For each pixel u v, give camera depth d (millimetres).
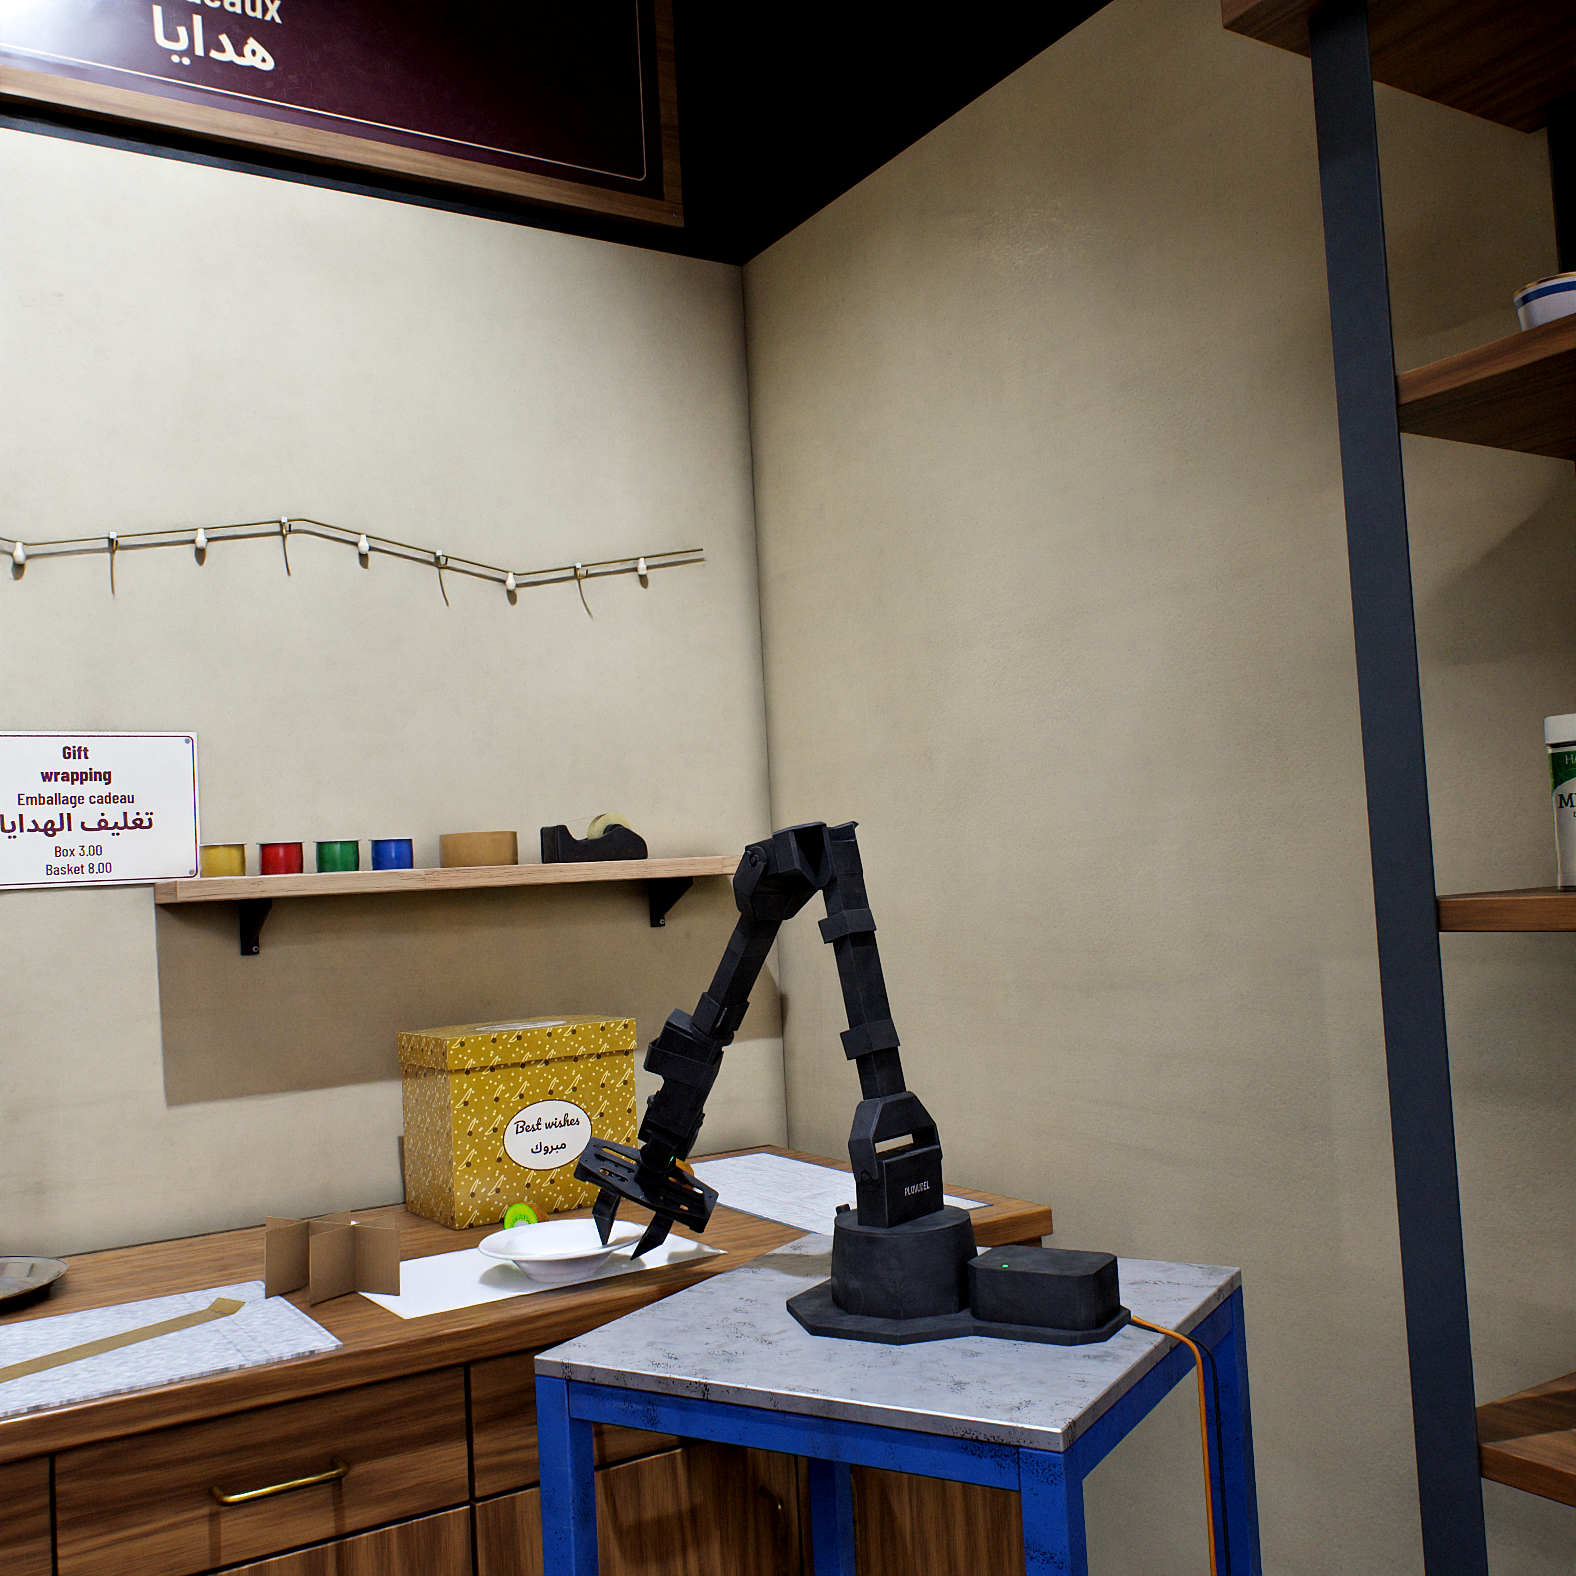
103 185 2100
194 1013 2080
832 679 2415
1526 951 1446
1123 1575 1906
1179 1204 1819
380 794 2235
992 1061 2103
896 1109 1412
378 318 2287
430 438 2315
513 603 2365
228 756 2128
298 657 2188
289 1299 1674
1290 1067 1679
